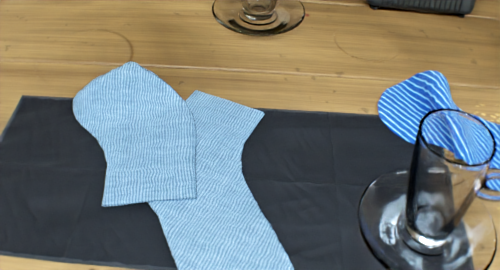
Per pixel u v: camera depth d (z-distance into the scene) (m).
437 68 0.576
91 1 0.660
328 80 0.550
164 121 0.483
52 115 0.493
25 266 0.368
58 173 0.437
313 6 0.666
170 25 0.620
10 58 0.563
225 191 0.426
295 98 0.526
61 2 0.658
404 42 0.613
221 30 0.615
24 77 0.537
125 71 0.488
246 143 0.473
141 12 0.641
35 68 0.550
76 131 0.477
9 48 0.578
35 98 0.510
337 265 0.380
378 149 0.473
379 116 0.506
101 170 0.442
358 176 0.447
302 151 0.468
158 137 0.466
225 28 0.619
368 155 0.467
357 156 0.466
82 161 0.448
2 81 0.531
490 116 0.517
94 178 0.434
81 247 0.383
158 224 0.403
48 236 0.389
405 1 0.650
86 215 0.405
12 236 0.386
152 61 0.564
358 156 0.466
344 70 0.565
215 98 0.515
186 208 0.412
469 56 0.599
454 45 0.615
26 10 0.643
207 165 0.446
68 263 0.373
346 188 0.437
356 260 0.384
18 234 0.388
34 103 0.505
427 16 0.664
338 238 0.399
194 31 0.612
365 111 0.515
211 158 0.452
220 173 0.440
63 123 0.485
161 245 0.388
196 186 0.427
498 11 0.690
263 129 0.488
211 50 0.583
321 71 0.562
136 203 0.417
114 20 0.626
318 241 0.396
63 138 0.470
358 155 0.467
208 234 0.390
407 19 0.654
